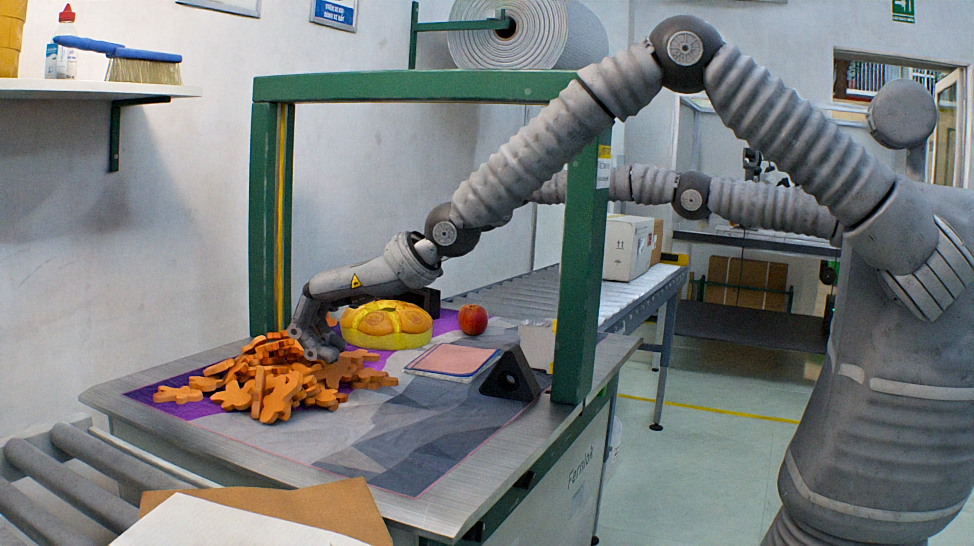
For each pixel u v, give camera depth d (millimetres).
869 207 783
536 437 1017
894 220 763
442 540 750
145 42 1265
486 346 1482
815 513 1006
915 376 871
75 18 1095
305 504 782
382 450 944
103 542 1272
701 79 848
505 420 1077
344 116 1937
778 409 3242
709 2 4720
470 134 2682
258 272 1410
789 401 3354
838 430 972
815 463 1022
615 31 4872
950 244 739
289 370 1217
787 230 1379
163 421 975
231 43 1492
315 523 733
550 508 1301
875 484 922
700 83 853
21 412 1086
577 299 1124
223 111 1507
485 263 2956
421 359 1326
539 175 939
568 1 2134
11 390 1065
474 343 1500
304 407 1080
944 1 3917
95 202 1217
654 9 4908
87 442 865
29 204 1075
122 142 1258
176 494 753
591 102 889
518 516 1125
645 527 2153
